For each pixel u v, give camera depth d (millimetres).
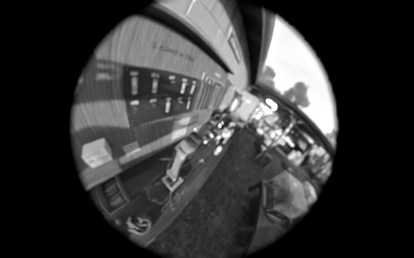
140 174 472
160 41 217
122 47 127
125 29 84
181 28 218
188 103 646
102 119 199
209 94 829
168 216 327
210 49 409
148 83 305
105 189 221
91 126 158
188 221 760
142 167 522
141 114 365
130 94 262
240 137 3535
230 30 529
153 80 311
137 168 494
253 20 470
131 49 158
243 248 387
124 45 127
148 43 189
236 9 308
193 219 804
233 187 1473
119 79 193
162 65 309
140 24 107
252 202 1222
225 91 1549
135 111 326
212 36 476
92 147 148
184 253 315
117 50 120
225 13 323
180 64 381
